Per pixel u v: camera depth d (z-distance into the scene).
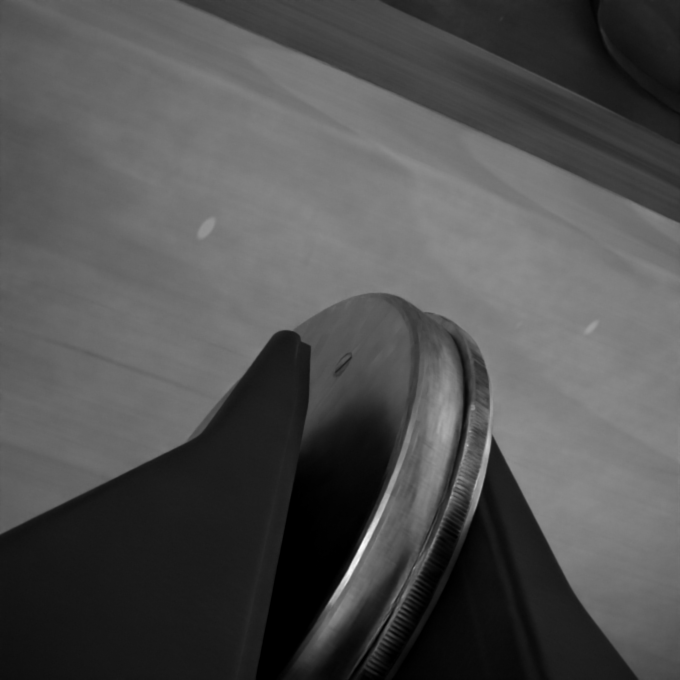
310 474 0.130
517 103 0.291
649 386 0.249
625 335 0.241
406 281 0.231
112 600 0.084
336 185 0.218
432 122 0.228
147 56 0.203
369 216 0.222
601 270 0.231
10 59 0.200
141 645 0.081
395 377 0.127
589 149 0.294
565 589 0.114
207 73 0.207
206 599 0.089
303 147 0.213
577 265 0.230
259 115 0.209
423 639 0.121
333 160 0.215
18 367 0.239
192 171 0.215
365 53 0.274
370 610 0.115
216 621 0.087
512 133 0.282
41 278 0.226
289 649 0.114
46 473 0.256
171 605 0.087
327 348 0.144
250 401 0.117
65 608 0.081
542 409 0.251
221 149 0.212
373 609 0.115
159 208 0.219
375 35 0.280
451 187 0.220
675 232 0.245
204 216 0.220
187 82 0.205
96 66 0.202
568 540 0.275
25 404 0.244
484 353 0.242
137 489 0.097
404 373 0.126
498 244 0.227
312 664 0.114
